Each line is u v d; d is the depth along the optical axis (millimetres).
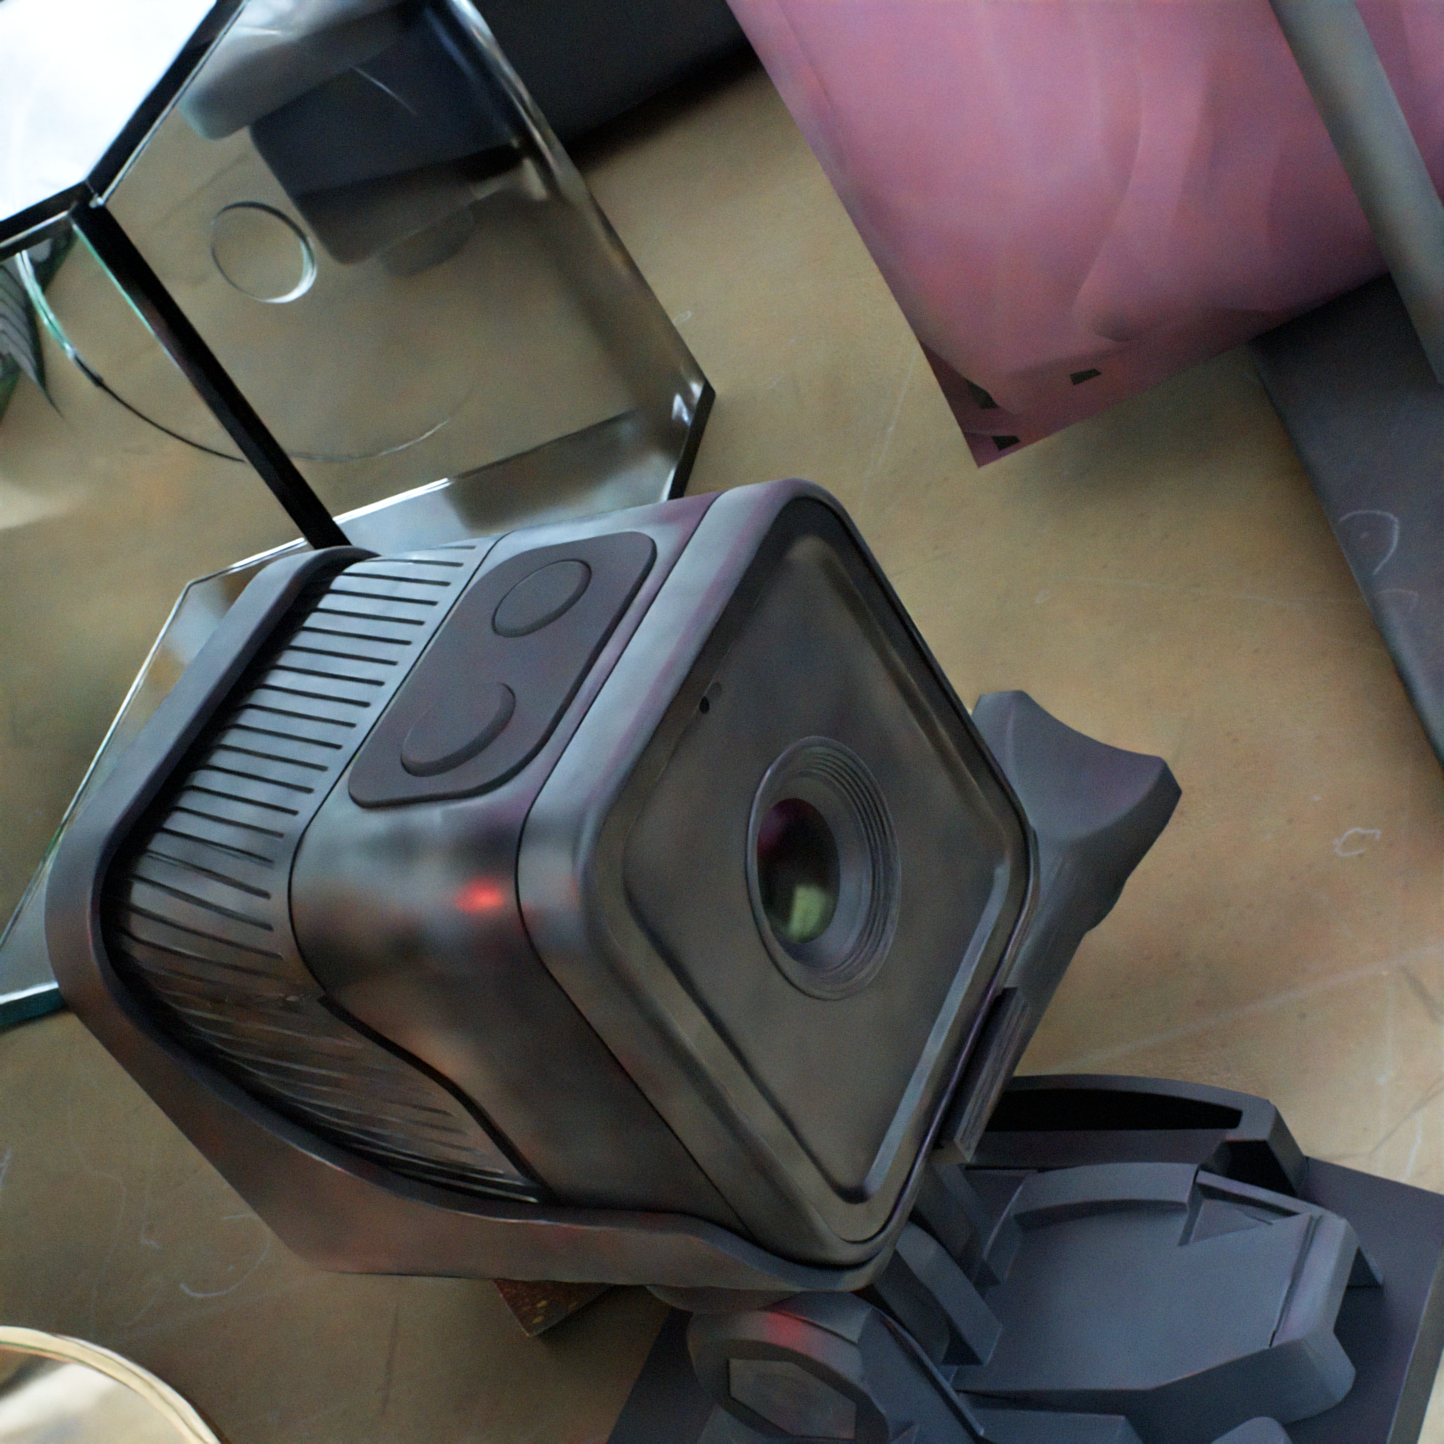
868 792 137
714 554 129
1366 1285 157
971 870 144
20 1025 273
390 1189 139
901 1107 136
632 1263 134
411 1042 130
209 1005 135
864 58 213
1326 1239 152
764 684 130
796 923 133
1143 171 214
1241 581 223
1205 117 212
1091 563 237
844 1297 153
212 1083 139
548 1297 185
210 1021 136
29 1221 244
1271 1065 180
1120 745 215
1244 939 190
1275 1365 149
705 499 134
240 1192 146
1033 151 213
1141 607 228
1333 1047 178
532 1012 123
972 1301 159
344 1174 140
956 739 143
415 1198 139
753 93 367
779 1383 155
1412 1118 170
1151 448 246
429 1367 200
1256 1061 181
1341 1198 163
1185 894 197
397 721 132
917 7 207
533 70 361
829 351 295
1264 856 196
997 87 210
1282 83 210
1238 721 210
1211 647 219
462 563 143
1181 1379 150
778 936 132
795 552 133
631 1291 195
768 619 131
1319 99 202
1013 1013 142
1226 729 210
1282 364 232
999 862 146
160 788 143
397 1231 142
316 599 149
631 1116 126
